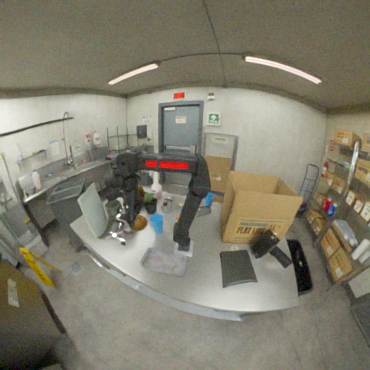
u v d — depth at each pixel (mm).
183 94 2220
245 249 541
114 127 2626
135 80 1813
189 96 2244
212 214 820
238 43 668
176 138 2833
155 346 325
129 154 323
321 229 1139
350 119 575
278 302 239
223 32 530
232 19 313
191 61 1252
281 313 493
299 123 1683
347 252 430
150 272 420
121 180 355
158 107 2533
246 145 2296
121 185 361
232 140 2355
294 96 1484
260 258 477
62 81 745
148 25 411
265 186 681
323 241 984
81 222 610
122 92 2390
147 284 366
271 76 1203
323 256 836
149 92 2402
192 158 352
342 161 992
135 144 3158
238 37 560
